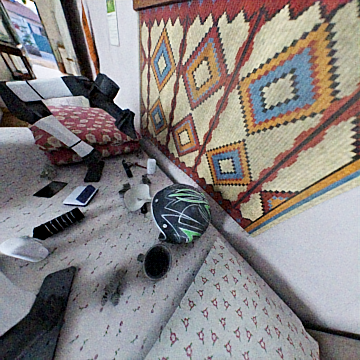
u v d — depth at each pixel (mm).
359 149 247
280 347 284
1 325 180
